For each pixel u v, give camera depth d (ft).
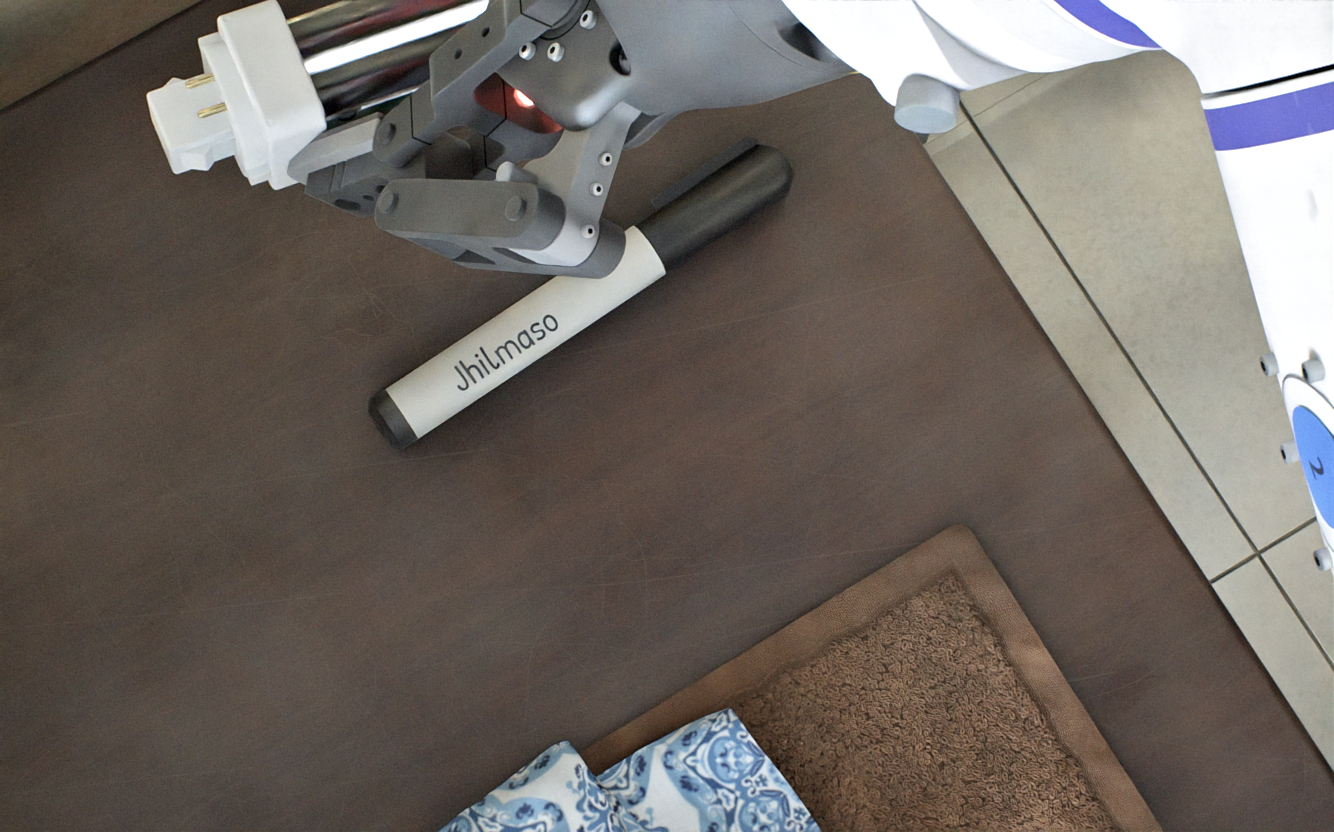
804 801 2.168
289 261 2.298
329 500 2.246
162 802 2.184
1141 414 4.681
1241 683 2.202
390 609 2.222
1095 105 4.824
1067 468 2.248
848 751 2.177
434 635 2.217
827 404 2.263
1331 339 1.233
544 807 2.124
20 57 2.487
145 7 2.538
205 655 2.214
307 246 2.301
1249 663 2.206
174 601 2.225
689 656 2.211
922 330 2.278
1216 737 2.191
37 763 2.193
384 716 2.200
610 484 2.247
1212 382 4.694
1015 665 2.194
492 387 2.240
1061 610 2.218
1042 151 4.803
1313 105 1.195
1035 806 2.165
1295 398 1.292
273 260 2.298
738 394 2.266
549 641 2.215
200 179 2.317
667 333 2.279
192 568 2.232
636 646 2.213
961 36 1.402
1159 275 4.744
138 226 2.307
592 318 2.250
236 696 2.205
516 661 2.211
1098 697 2.200
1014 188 4.790
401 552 2.234
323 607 2.223
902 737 2.180
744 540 2.234
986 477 2.246
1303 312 1.249
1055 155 4.801
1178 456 4.662
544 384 2.269
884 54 1.420
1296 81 1.199
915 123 1.429
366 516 2.242
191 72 2.341
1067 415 2.259
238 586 2.228
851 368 2.271
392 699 2.204
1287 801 2.178
